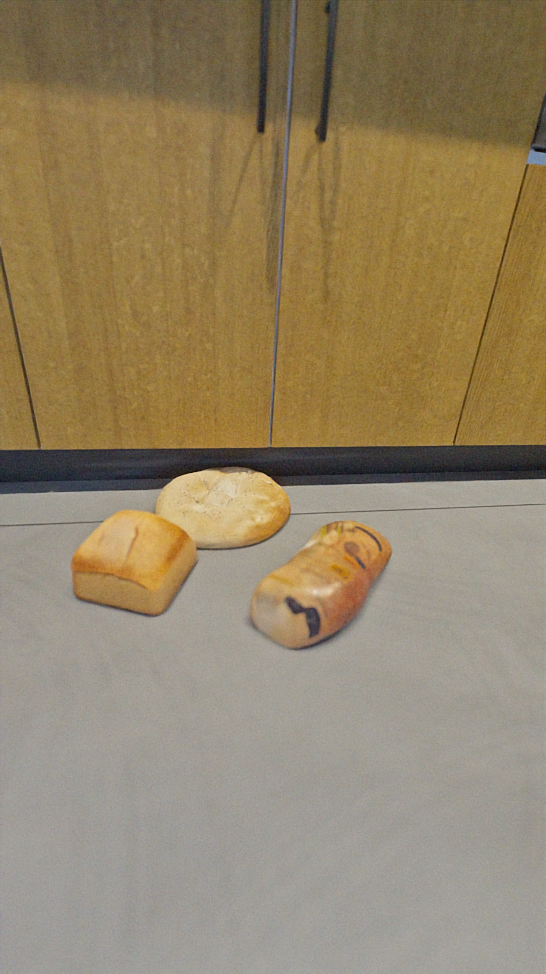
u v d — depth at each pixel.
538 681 0.586
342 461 1.082
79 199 0.693
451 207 0.796
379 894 0.378
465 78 0.710
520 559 0.830
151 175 0.695
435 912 0.370
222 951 0.341
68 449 0.945
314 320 0.845
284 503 0.894
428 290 0.858
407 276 0.838
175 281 0.771
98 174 0.683
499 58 0.706
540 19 0.692
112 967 0.329
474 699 0.555
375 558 0.702
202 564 0.754
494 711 0.541
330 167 0.734
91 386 0.827
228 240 0.756
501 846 0.415
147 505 0.910
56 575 0.704
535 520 0.965
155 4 0.607
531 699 0.560
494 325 0.916
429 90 0.709
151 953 0.337
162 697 0.528
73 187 0.684
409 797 0.448
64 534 0.802
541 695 0.567
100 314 0.774
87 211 0.702
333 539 0.709
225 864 0.389
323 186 0.744
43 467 0.953
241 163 0.709
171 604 0.665
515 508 1.007
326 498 0.988
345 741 0.495
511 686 0.576
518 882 0.392
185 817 0.419
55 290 0.744
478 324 0.909
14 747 0.465
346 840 0.411
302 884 0.380
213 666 0.572
